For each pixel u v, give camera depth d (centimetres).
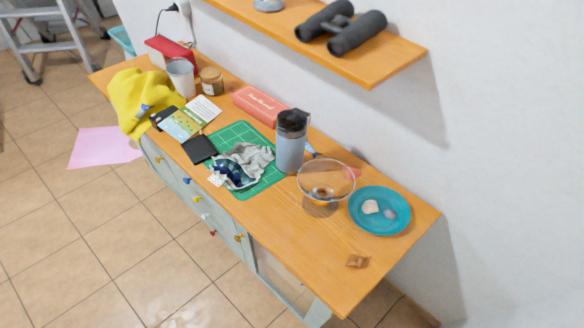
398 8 65.7
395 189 97.4
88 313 144.9
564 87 53.7
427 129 79.9
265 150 102.8
